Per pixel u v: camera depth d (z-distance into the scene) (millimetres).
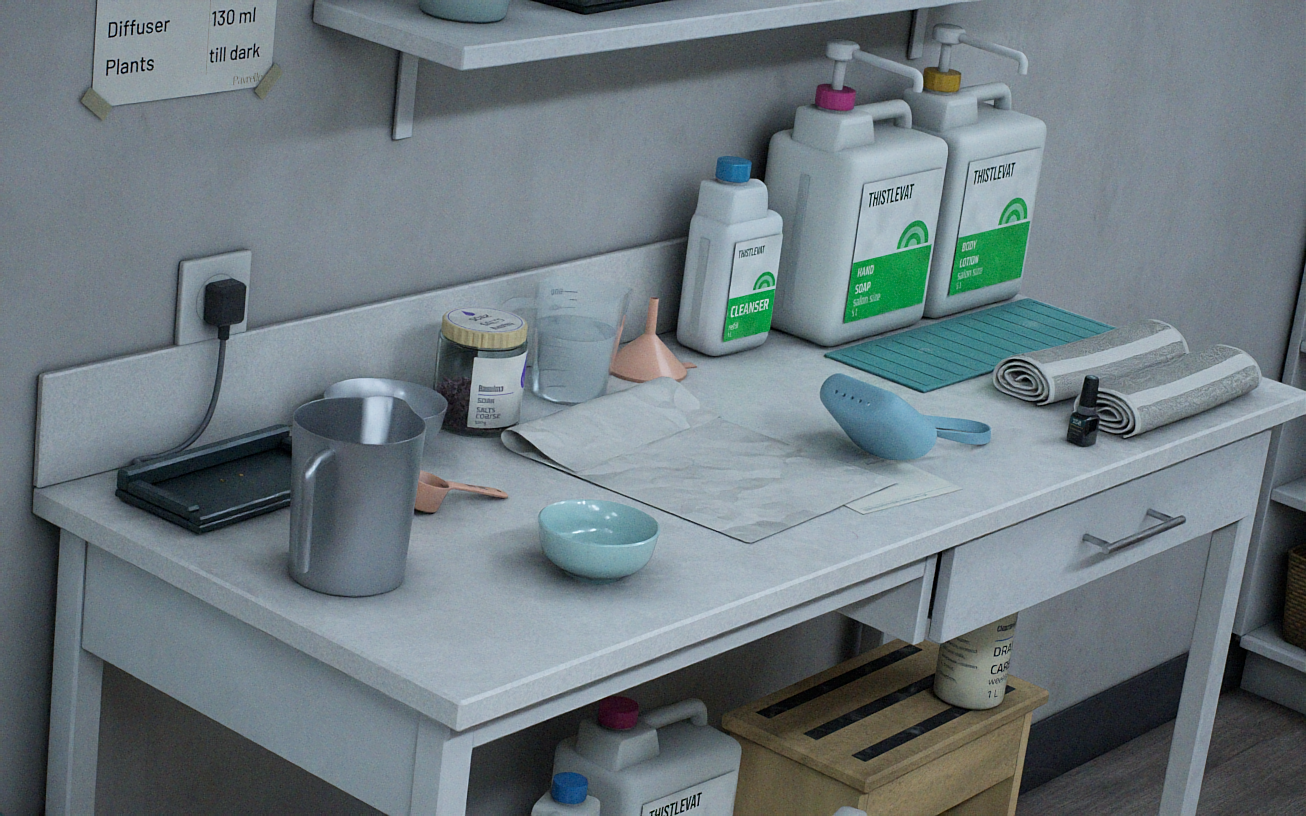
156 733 2889
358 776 2480
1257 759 4551
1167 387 3210
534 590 2575
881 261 3333
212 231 2741
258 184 2767
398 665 2396
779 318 3348
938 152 3360
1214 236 4273
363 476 2469
